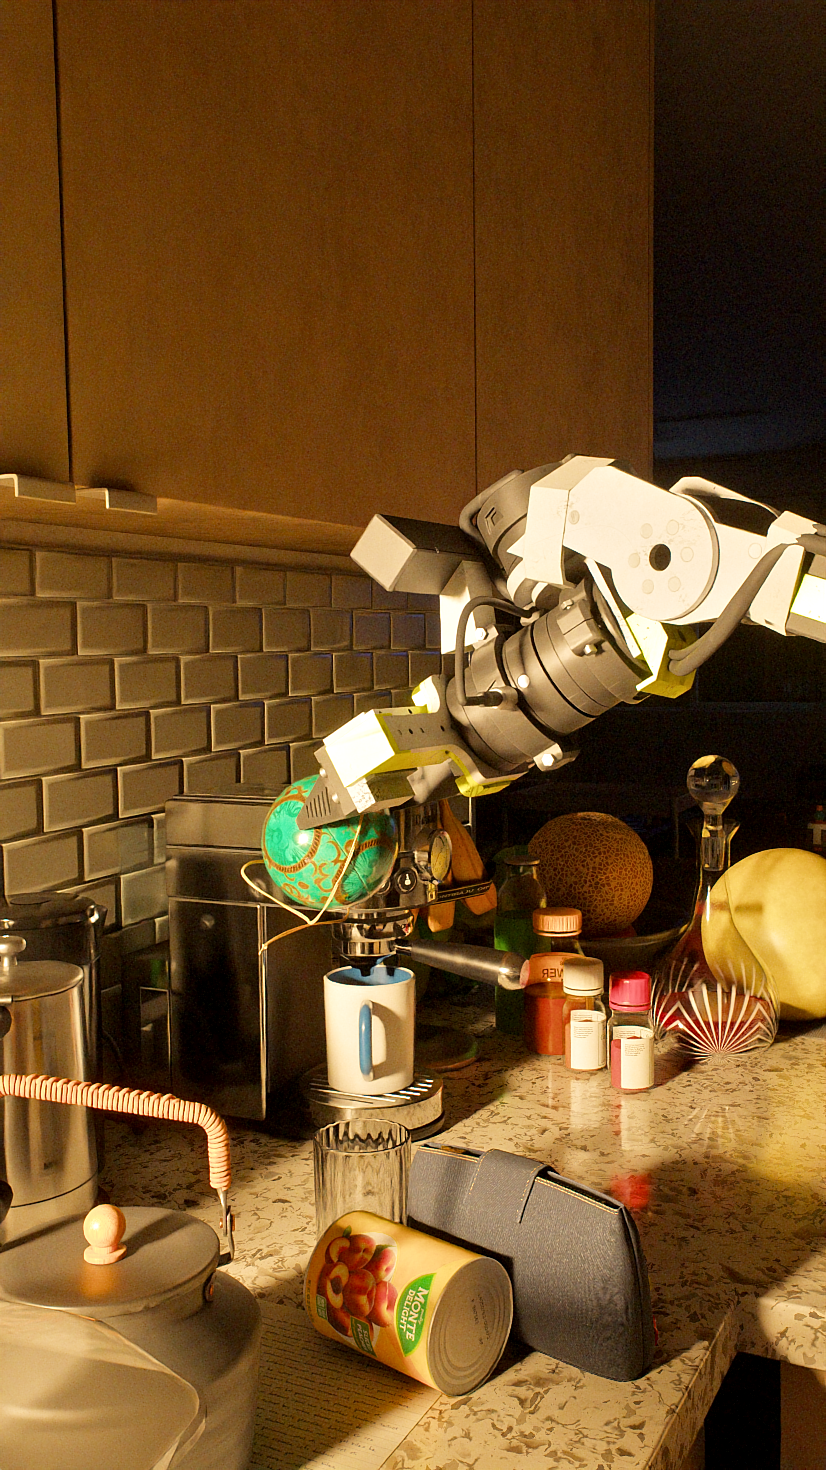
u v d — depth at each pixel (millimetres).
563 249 1444
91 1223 695
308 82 975
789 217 3535
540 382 1392
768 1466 1549
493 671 653
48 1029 933
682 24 2426
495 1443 732
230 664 1464
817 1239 974
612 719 8531
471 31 1223
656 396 6074
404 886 1142
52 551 1213
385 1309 775
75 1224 739
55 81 745
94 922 1097
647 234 1709
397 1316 769
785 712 8051
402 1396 777
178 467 845
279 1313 874
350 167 1031
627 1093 1289
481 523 675
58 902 1090
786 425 6959
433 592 678
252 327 916
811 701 7876
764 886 1486
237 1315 701
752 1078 1329
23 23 719
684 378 5668
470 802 2042
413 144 1125
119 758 1299
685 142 2993
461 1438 737
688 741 8339
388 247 1089
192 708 1404
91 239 769
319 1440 736
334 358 1015
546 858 1625
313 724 1623
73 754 1240
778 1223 1001
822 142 3010
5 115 708
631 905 1618
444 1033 1452
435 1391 782
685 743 8349
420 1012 1578
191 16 850
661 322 4667
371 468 1070
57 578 1217
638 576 595
